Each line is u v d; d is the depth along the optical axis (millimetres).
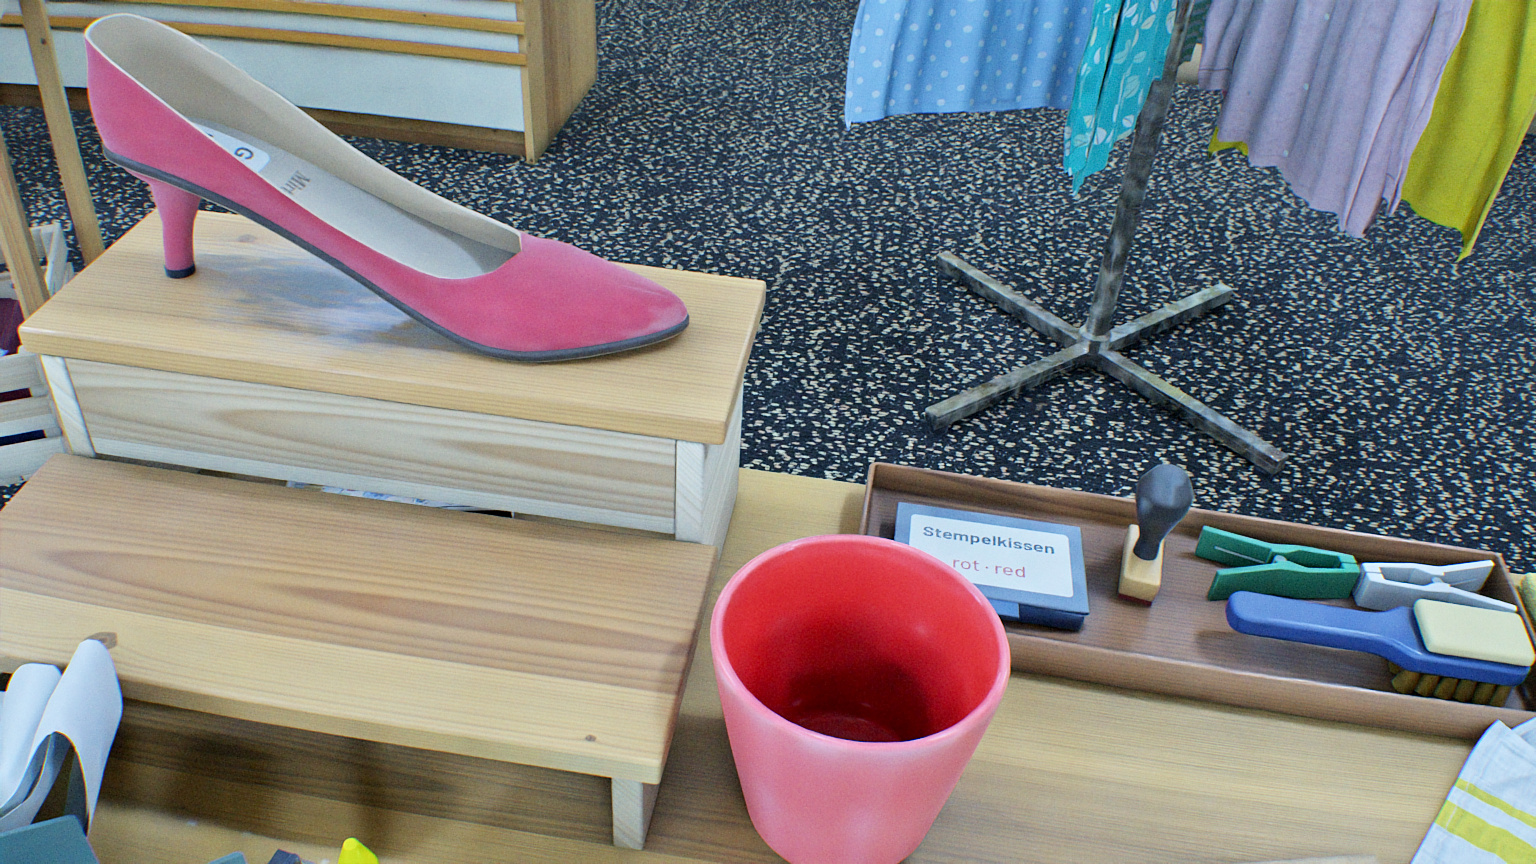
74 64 2821
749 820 479
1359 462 2064
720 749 506
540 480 509
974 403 2068
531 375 493
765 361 2207
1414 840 488
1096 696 542
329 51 2719
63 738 403
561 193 2707
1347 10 1518
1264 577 588
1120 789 502
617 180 2778
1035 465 2002
